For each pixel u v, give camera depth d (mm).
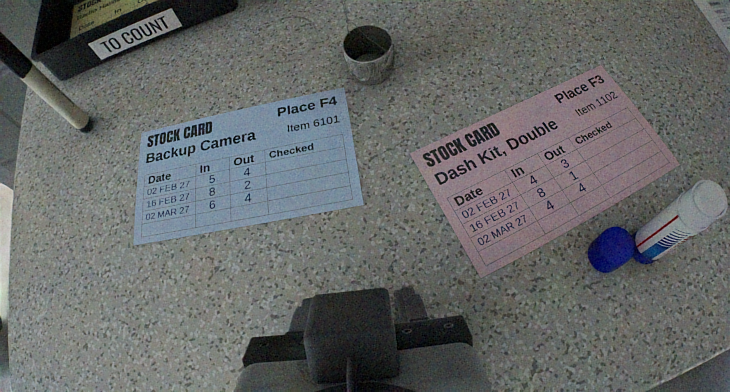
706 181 206
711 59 331
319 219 321
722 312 252
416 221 311
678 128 310
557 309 273
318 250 312
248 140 356
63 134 392
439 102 347
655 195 292
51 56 387
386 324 155
